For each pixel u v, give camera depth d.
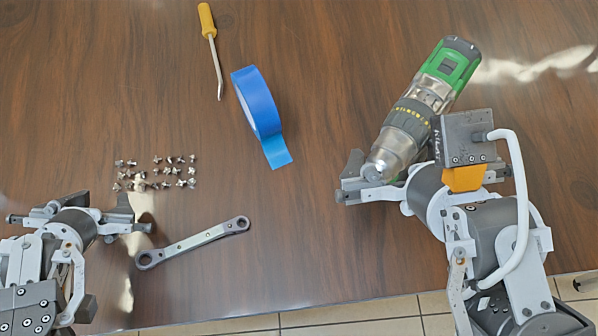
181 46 0.823
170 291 0.657
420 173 0.408
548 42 0.805
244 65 0.804
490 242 0.311
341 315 1.319
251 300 0.649
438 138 0.353
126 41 0.831
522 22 0.823
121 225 0.579
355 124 0.753
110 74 0.804
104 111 0.775
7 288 0.414
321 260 0.668
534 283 0.307
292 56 0.808
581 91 0.765
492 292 0.369
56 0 0.873
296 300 0.647
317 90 0.780
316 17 0.840
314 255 0.671
